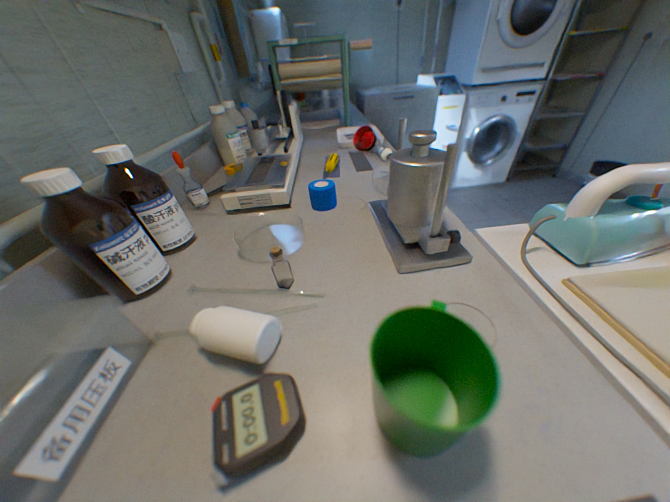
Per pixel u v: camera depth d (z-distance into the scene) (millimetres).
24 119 314
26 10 329
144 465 188
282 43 889
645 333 274
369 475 173
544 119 2575
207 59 816
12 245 289
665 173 331
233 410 196
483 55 1728
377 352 186
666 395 233
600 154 2081
